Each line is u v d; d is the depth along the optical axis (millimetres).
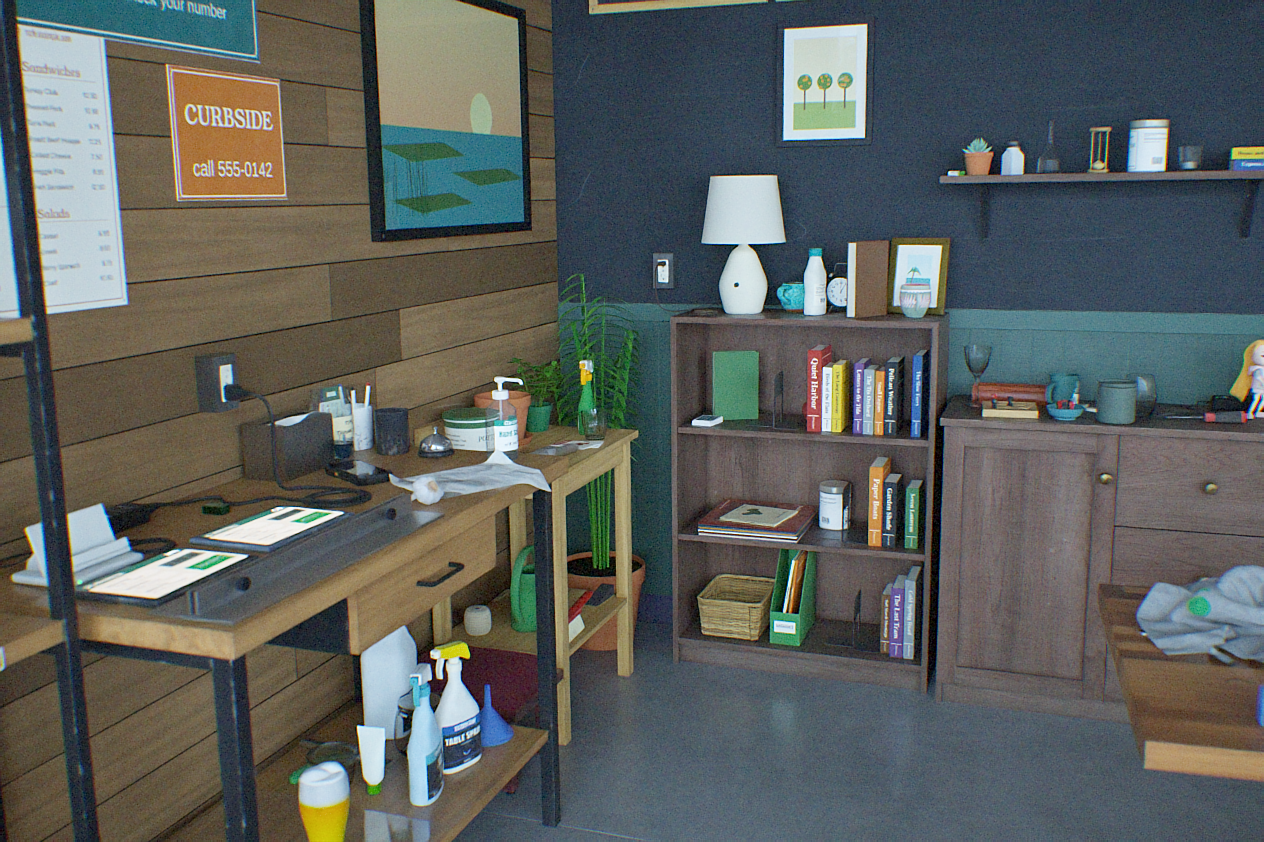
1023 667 3456
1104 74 3477
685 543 3905
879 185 3748
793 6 3742
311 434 2633
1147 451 3232
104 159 2202
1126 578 3308
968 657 3506
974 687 3540
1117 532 3295
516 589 3404
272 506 2361
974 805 2972
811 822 2903
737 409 3868
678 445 3782
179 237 2399
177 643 1710
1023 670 3458
